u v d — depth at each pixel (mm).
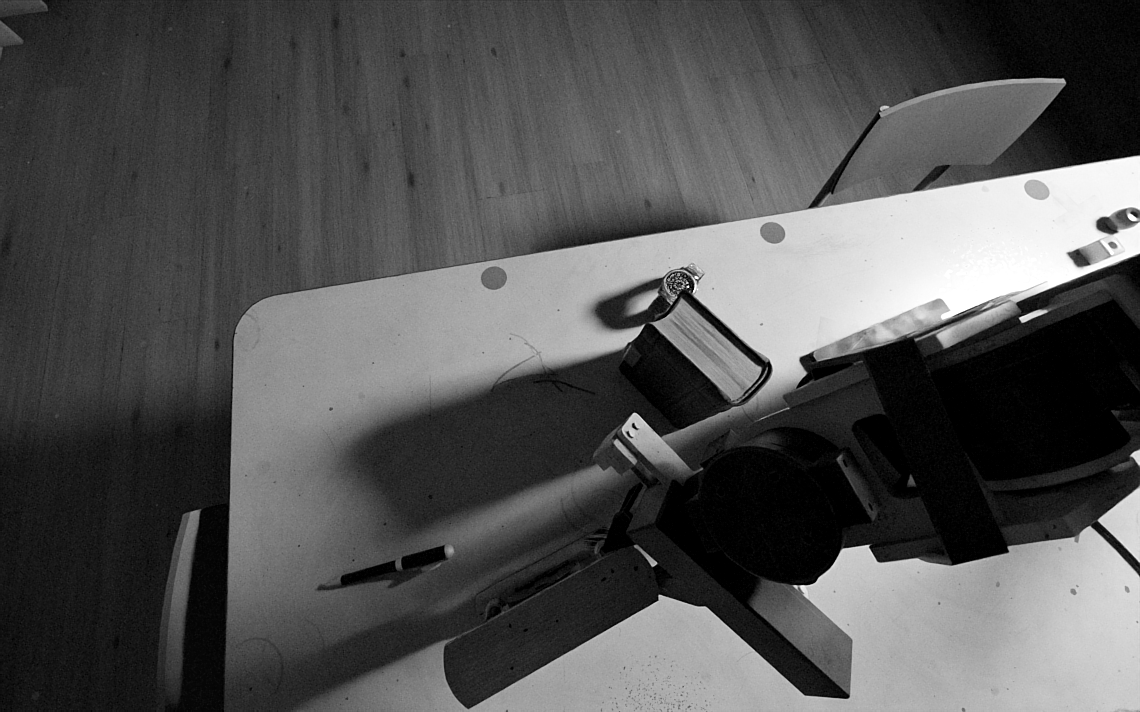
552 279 564
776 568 186
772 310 550
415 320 549
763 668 442
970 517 169
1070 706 431
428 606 460
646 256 572
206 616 501
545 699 436
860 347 525
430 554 455
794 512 180
